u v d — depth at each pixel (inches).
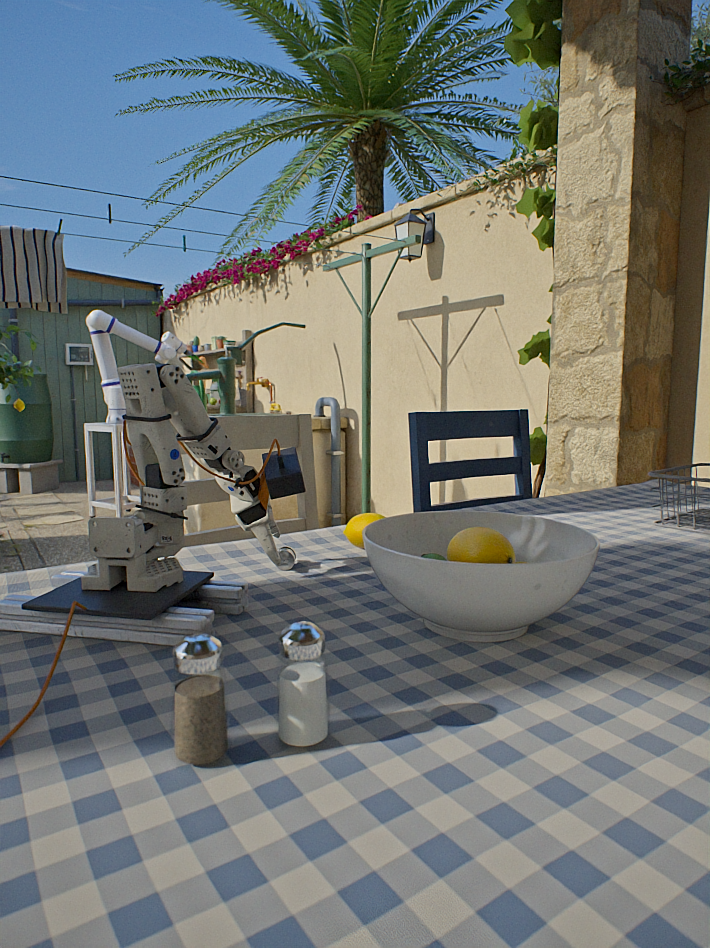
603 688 20.87
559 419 89.16
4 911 11.92
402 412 139.06
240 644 24.56
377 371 145.97
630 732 18.18
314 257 166.52
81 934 11.42
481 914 11.86
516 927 11.57
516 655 23.50
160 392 27.80
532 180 104.57
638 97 76.50
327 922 11.69
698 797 15.25
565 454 88.71
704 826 14.23
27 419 233.45
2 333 143.23
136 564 26.39
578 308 85.18
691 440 85.19
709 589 31.18
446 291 124.24
